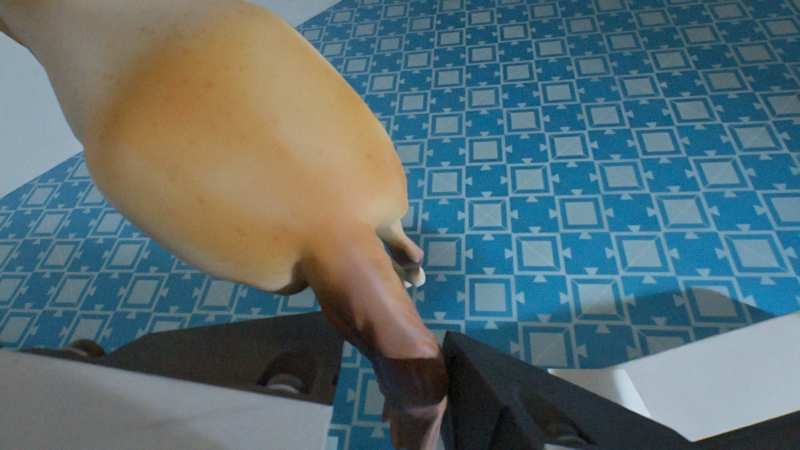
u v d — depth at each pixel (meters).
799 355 0.227
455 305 0.296
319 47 0.512
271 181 0.075
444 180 0.362
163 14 0.080
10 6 0.091
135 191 0.074
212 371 0.060
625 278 0.287
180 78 0.073
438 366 0.094
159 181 0.073
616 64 0.409
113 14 0.082
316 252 0.078
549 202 0.332
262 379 0.064
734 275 0.277
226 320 0.319
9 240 0.408
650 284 0.282
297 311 0.314
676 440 0.070
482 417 0.079
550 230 0.318
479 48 0.459
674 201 0.315
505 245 0.317
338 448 0.257
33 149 0.440
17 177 0.445
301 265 0.080
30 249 0.396
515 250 0.313
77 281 0.365
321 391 0.060
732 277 0.276
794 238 0.284
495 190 0.347
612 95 0.387
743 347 0.232
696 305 0.270
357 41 0.506
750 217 0.298
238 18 0.080
